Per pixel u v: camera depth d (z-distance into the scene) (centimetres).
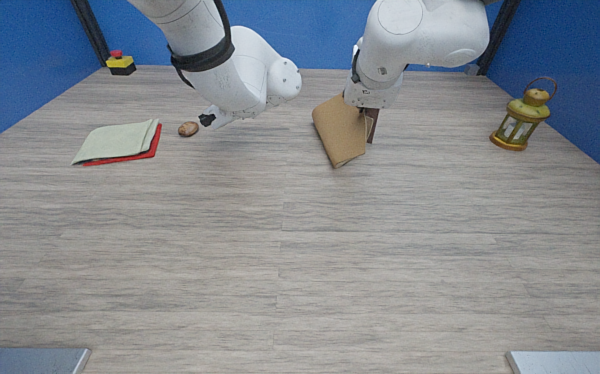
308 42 109.8
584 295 44.3
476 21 31.9
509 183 64.4
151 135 72.0
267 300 42.5
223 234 51.6
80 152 67.6
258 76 42.7
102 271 45.5
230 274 45.6
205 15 30.4
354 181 63.7
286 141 75.3
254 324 39.9
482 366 36.6
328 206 57.6
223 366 35.9
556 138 79.7
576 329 40.4
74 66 99.0
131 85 100.2
